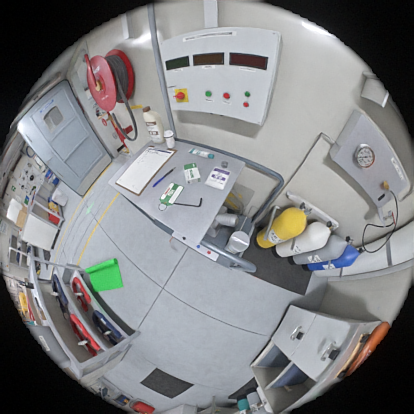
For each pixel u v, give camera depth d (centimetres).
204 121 55.2
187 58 18.3
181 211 44.6
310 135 32.5
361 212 33.9
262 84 20.3
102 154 150.4
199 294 93.9
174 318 82.7
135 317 79.5
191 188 48.9
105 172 168.8
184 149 60.4
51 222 100.8
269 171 54.7
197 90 30.5
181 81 28.2
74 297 59.0
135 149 117.4
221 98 30.6
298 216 52.5
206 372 49.5
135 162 57.8
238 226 110.4
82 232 119.3
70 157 94.4
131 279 98.0
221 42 10.9
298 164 47.4
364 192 26.8
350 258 40.9
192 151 58.1
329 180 40.8
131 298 88.8
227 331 76.1
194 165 50.7
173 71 24.2
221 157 56.5
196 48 14.2
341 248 43.2
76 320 28.5
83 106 67.3
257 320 79.1
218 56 15.9
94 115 94.9
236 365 53.4
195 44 12.7
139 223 124.6
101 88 29.8
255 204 95.9
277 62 12.4
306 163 43.9
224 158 56.2
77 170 117.0
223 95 28.6
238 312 84.7
